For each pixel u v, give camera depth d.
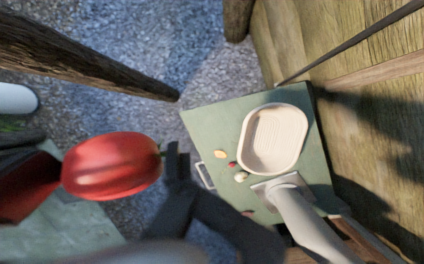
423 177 0.265
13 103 0.929
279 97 0.396
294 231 0.303
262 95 0.397
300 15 0.397
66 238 1.400
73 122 1.085
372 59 0.266
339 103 0.391
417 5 0.173
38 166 0.069
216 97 0.999
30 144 1.146
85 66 0.343
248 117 0.326
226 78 0.964
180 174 0.072
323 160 0.439
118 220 1.319
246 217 0.056
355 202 0.493
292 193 0.407
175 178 0.062
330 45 0.348
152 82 0.662
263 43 0.701
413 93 0.232
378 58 0.257
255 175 0.462
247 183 0.471
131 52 0.947
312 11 0.357
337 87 0.344
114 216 1.308
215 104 0.409
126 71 0.483
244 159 0.384
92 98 1.038
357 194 0.468
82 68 0.341
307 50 0.424
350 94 0.349
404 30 0.213
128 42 0.927
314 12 0.353
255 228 0.053
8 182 0.058
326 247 0.243
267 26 0.611
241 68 0.955
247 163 0.385
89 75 0.366
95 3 0.882
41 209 1.317
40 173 0.070
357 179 0.441
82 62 0.337
